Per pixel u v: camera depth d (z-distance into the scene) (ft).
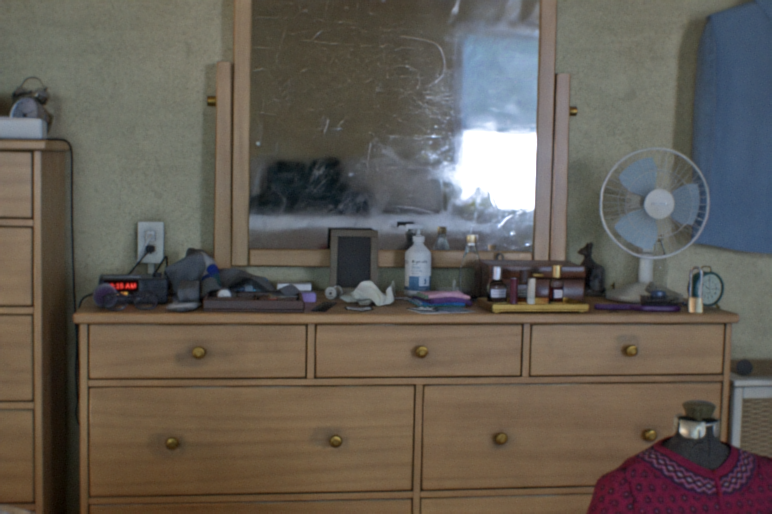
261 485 9.194
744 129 10.879
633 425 9.630
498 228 10.809
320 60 10.430
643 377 9.614
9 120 8.790
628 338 9.560
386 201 10.627
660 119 11.212
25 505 8.993
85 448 8.960
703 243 10.965
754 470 4.832
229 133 10.315
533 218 10.851
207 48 10.503
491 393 9.420
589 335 9.506
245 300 9.136
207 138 10.570
